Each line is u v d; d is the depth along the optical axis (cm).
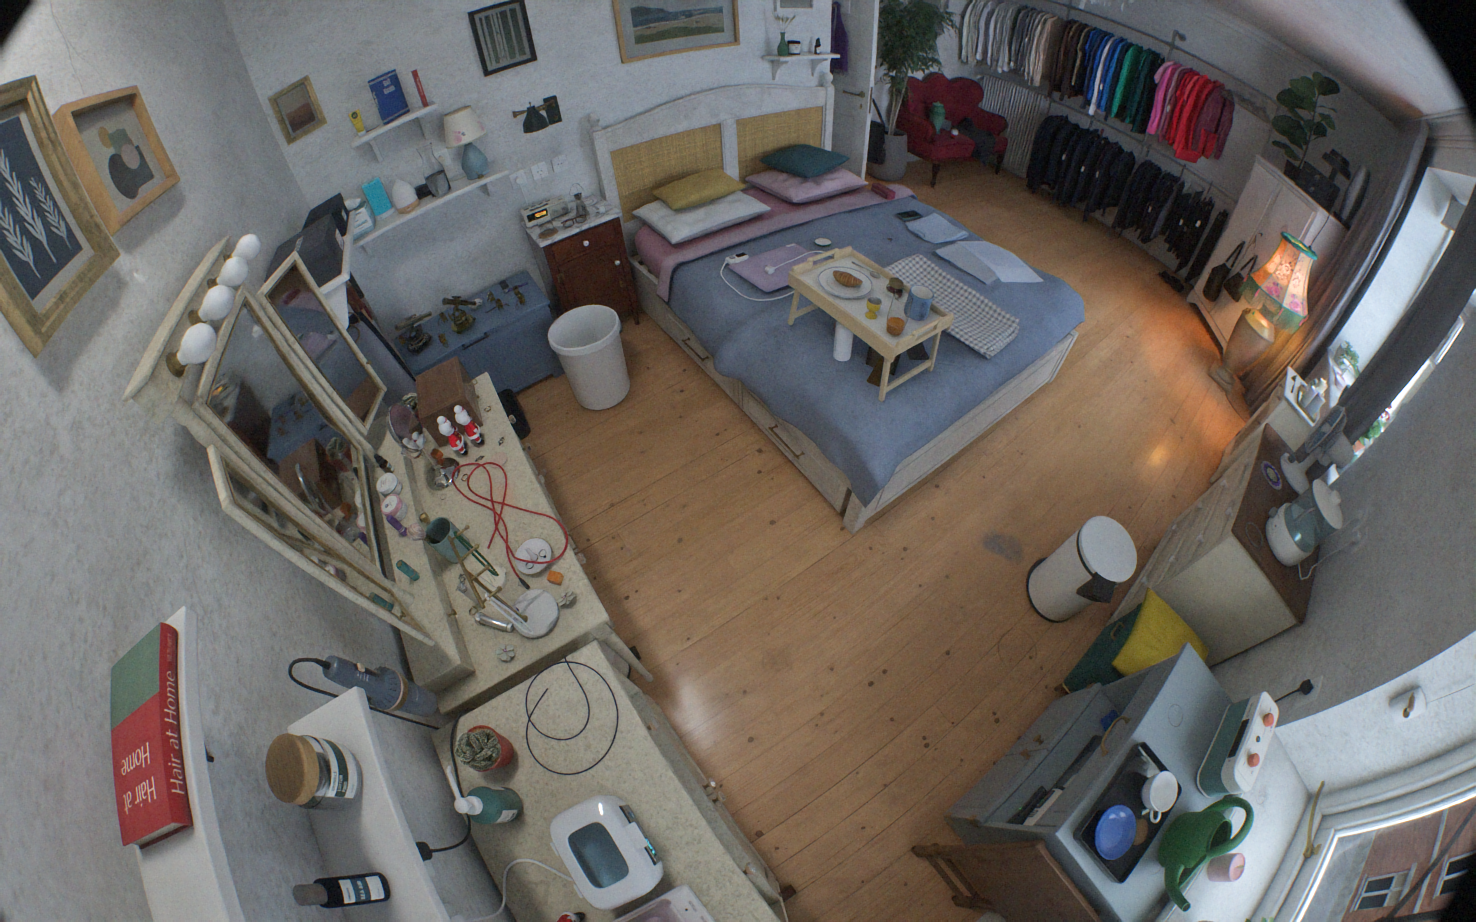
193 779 18.4
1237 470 122.8
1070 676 137.5
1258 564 85.2
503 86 165.5
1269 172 152.1
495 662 98.0
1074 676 134.3
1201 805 60.4
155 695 19.7
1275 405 140.3
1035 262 308.1
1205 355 249.9
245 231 83.7
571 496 213.2
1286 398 128.7
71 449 22.4
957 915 110.7
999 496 198.6
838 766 145.9
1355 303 112.7
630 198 243.9
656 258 233.6
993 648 162.5
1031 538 185.9
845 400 159.5
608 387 228.5
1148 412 221.0
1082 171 311.9
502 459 129.1
